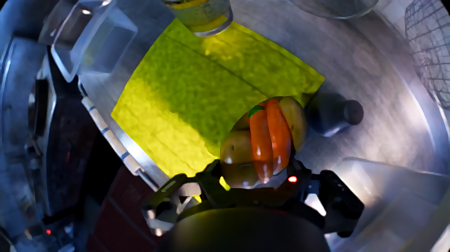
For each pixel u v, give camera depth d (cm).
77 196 116.5
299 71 18.4
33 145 75.9
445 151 8.2
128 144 25.1
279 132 13.1
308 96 18.4
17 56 34.9
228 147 14.8
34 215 81.3
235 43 19.9
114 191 142.3
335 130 13.9
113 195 143.7
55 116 53.9
